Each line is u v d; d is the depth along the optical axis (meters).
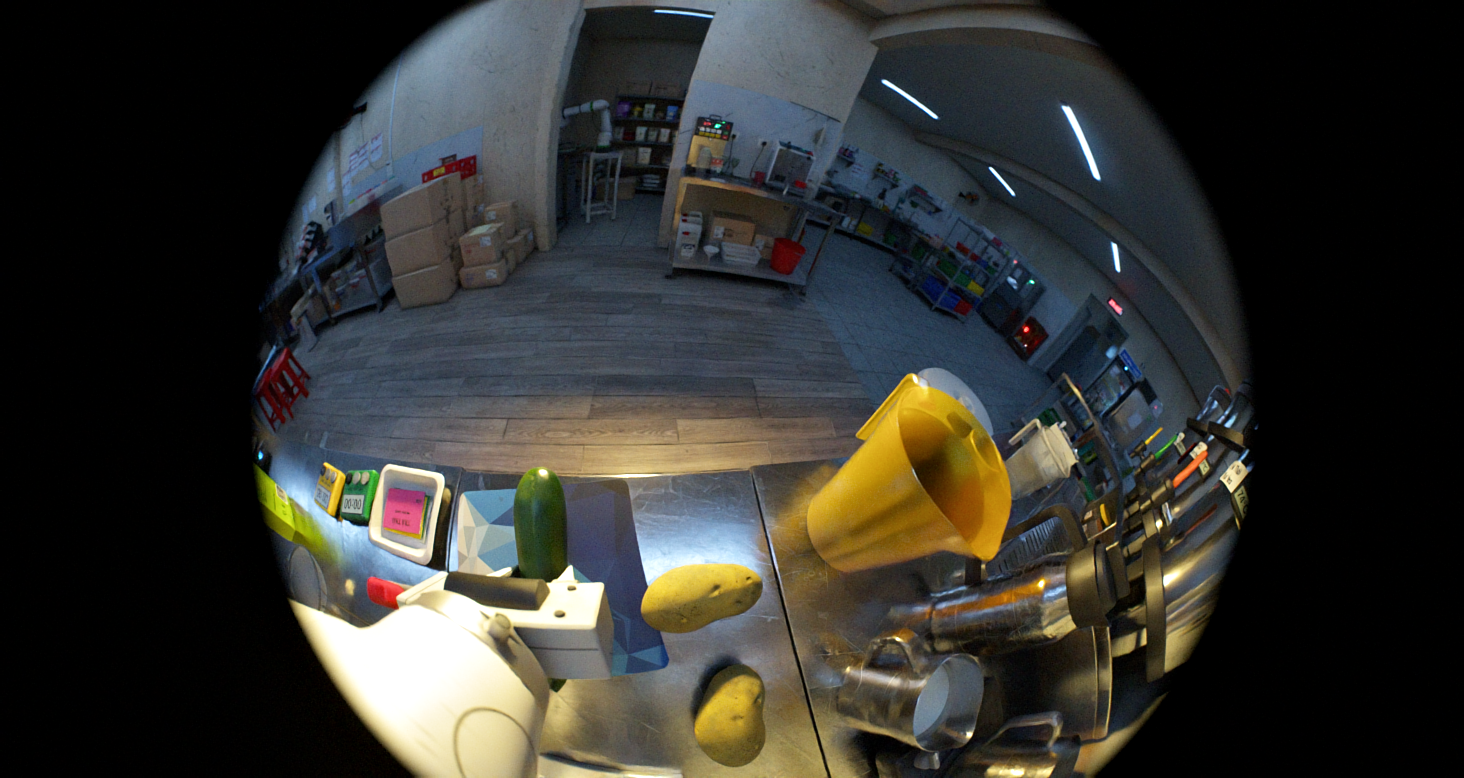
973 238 5.293
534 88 0.780
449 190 0.854
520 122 0.974
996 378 2.952
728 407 1.418
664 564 0.239
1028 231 3.773
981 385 2.598
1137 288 1.350
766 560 0.269
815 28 0.824
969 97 1.216
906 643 0.157
